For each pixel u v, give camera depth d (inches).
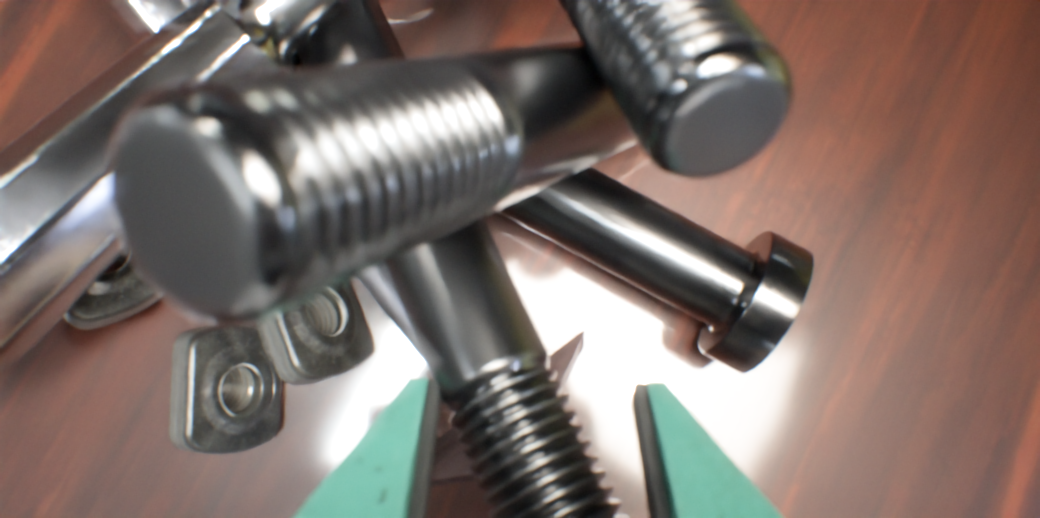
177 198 2.12
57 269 5.19
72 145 4.93
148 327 6.89
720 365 7.29
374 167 2.37
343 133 2.33
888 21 7.76
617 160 7.39
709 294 6.39
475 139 2.94
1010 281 7.61
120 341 6.86
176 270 2.22
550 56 3.84
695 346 7.28
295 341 6.13
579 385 7.16
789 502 7.21
